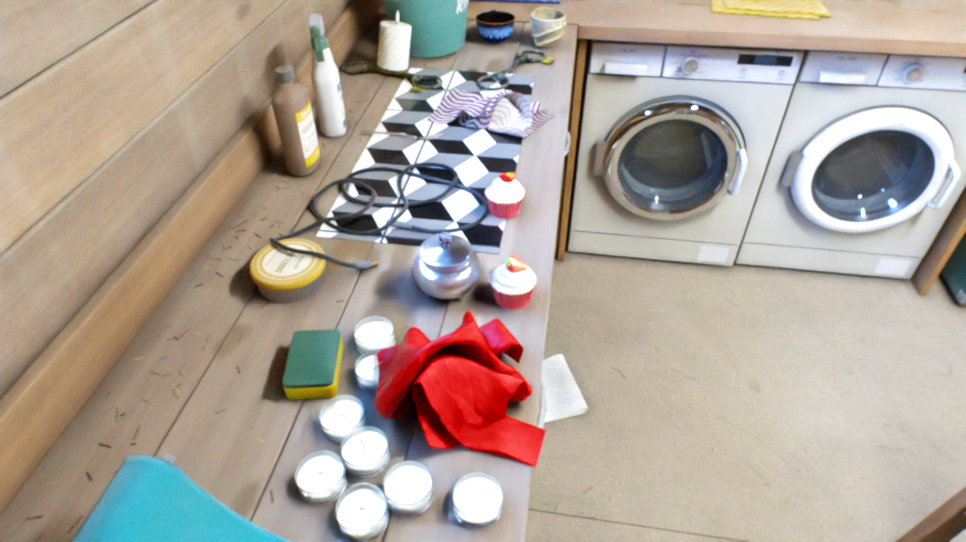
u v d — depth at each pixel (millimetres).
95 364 839
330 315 942
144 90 917
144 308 928
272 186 1204
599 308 2217
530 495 1691
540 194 1170
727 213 2203
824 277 2319
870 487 1693
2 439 705
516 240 1069
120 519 560
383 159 1268
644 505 1665
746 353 2052
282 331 919
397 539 685
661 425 1850
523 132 1338
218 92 1109
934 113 1889
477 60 1627
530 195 1168
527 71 1572
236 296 976
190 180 1051
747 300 2235
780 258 2314
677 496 1683
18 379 747
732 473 1731
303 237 1084
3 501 714
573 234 2373
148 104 928
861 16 1816
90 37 806
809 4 1866
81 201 817
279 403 823
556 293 2277
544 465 1758
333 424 778
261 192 1189
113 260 887
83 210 822
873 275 2295
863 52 1811
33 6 718
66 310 810
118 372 866
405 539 684
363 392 834
